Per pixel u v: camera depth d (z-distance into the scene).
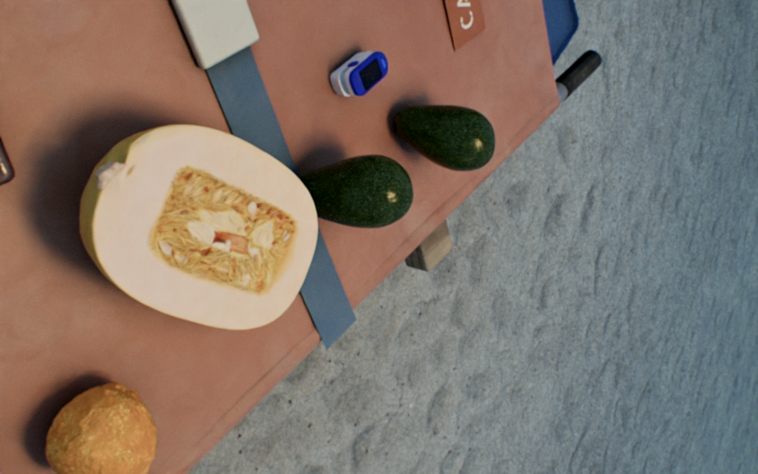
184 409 0.600
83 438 0.477
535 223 2.165
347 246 0.727
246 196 0.530
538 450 2.453
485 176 0.905
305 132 0.663
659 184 2.968
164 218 0.480
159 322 0.572
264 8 0.605
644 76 2.650
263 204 0.546
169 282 0.490
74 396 0.524
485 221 1.937
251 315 0.552
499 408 2.178
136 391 0.530
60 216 0.498
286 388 1.443
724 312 4.199
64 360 0.515
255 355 0.654
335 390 1.563
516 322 2.173
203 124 0.575
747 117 3.890
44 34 0.468
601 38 2.314
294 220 0.571
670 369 3.526
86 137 0.502
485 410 2.110
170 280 0.490
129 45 0.515
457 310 1.900
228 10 0.561
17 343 0.487
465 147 0.721
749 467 5.669
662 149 2.928
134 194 0.459
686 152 3.174
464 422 2.025
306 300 0.690
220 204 0.515
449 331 1.886
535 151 2.092
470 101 0.861
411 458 1.842
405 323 1.725
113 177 0.445
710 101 3.327
